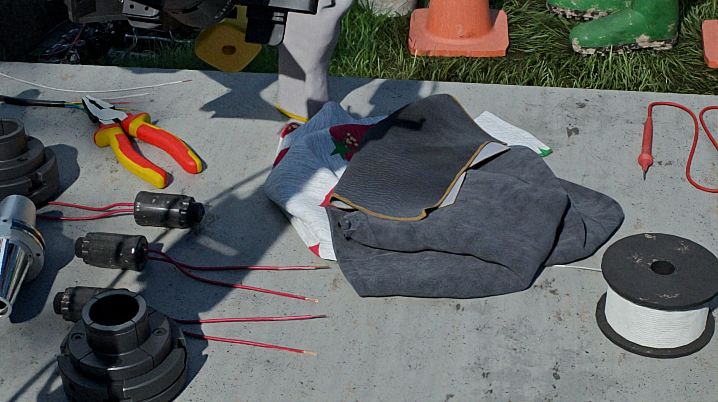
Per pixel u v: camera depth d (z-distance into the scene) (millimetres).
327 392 905
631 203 1114
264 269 1036
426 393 902
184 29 3765
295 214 1076
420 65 2981
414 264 1019
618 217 1070
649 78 2851
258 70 2927
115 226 1103
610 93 1298
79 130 1257
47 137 1247
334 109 1216
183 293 1014
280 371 927
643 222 1087
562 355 934
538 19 3132
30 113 1292
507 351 940
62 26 3887
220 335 966
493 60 2993
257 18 869
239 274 1035
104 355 878
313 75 1228
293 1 851
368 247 1048
